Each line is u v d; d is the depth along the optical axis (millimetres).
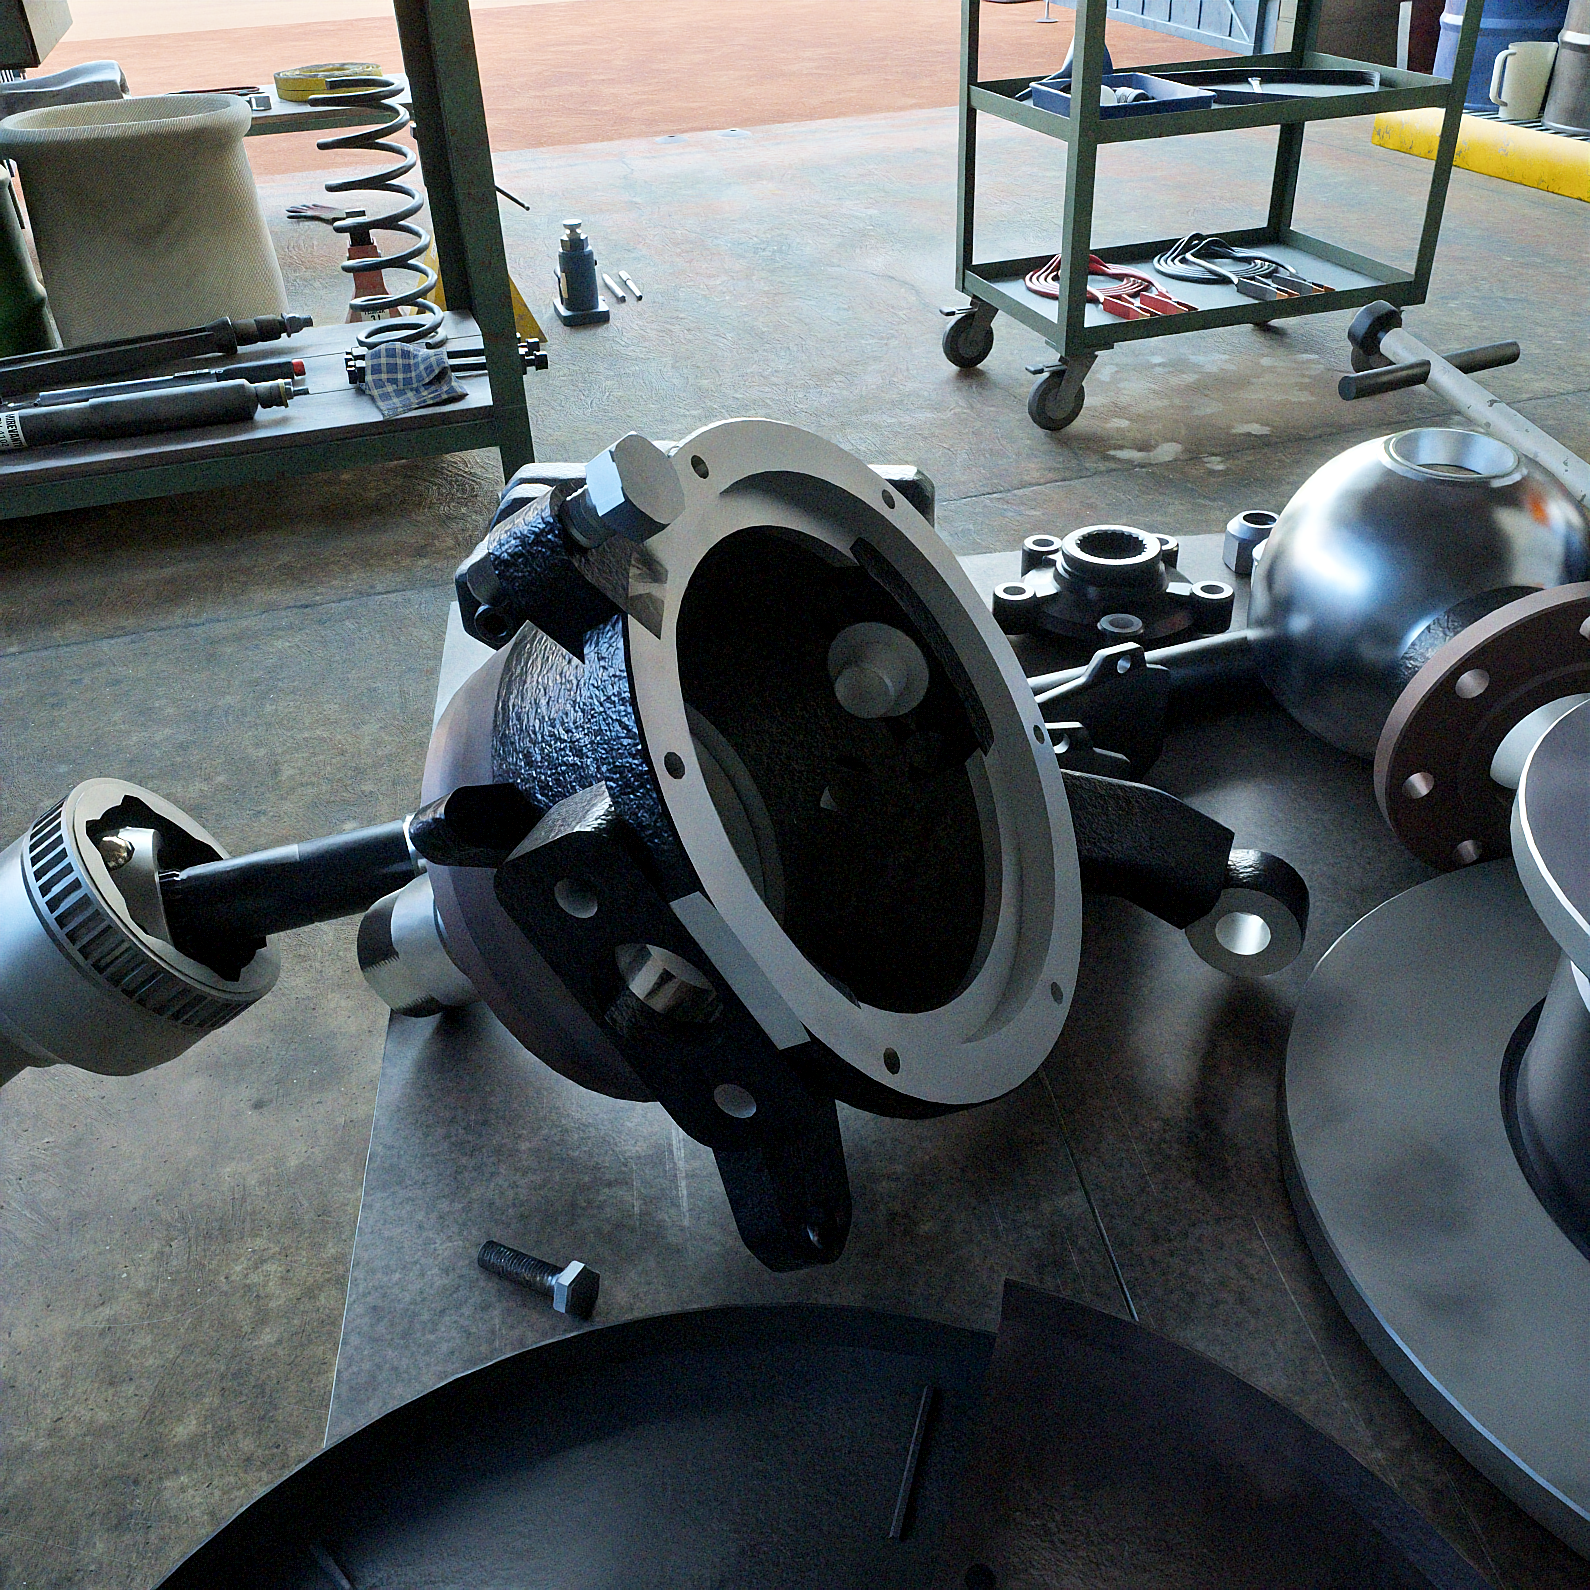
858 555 415
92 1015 474
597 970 328
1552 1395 345
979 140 4556
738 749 458
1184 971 495
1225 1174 422
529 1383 369
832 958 436
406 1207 424
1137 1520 327
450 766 375
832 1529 339
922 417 2529
